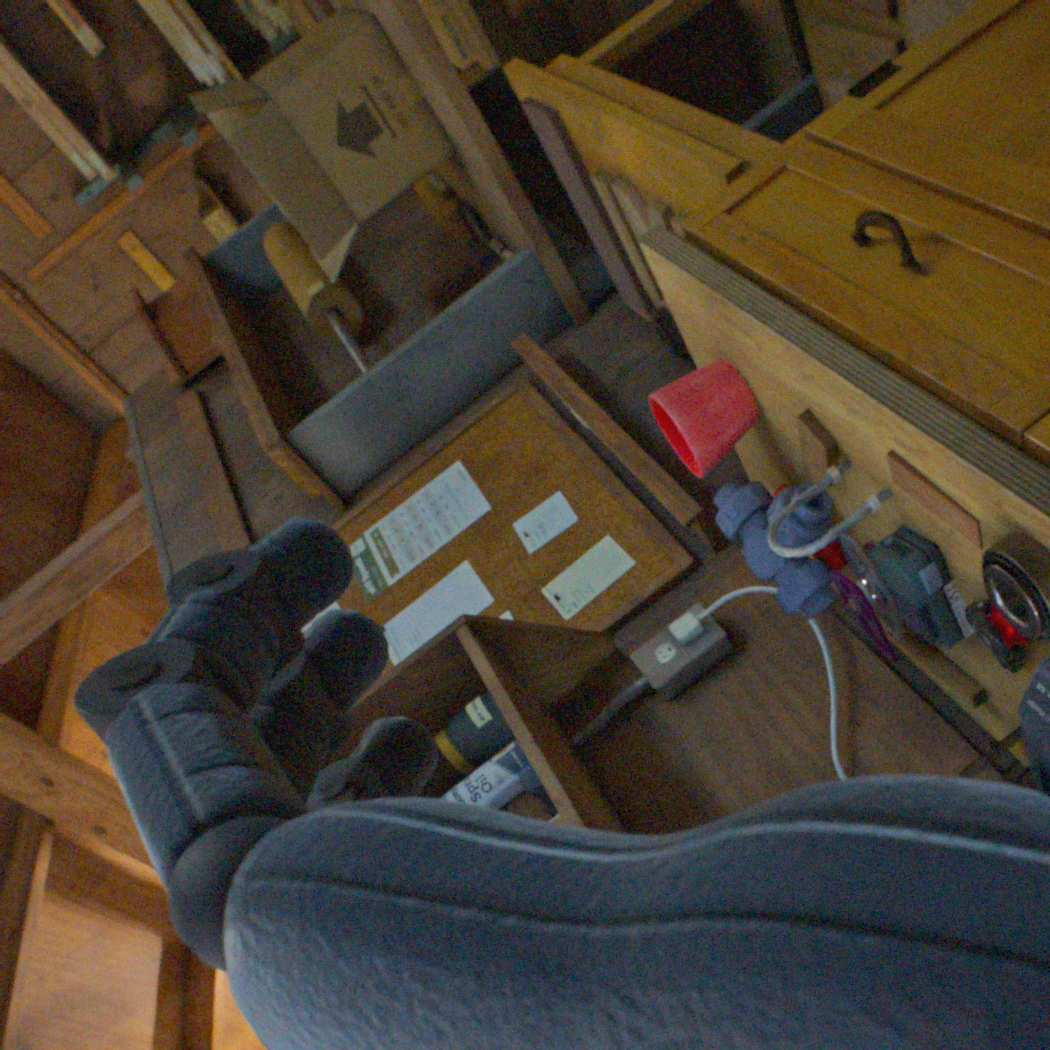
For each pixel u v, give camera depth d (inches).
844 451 36.70
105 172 129.03
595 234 67.41
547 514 66.38
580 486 66.47
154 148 142.63
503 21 75.58
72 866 119.98
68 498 149.84
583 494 65.89
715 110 81.73
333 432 75.06
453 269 92.26
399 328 90.68
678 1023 2.83
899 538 35.74
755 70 81.09
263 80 69.73
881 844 2.71
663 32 75.36
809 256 36.82
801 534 41.97
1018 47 38.31
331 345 94.90
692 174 46.82
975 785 2.89
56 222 142.62
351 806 3.73
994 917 2.53
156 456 98.86
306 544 6.17
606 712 53.49
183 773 4.37
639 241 42.12
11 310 146.71
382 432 76.84
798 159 40.10
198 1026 123.83
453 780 55.75
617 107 51.90
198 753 4.47
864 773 46.03
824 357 33.10
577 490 66.39
